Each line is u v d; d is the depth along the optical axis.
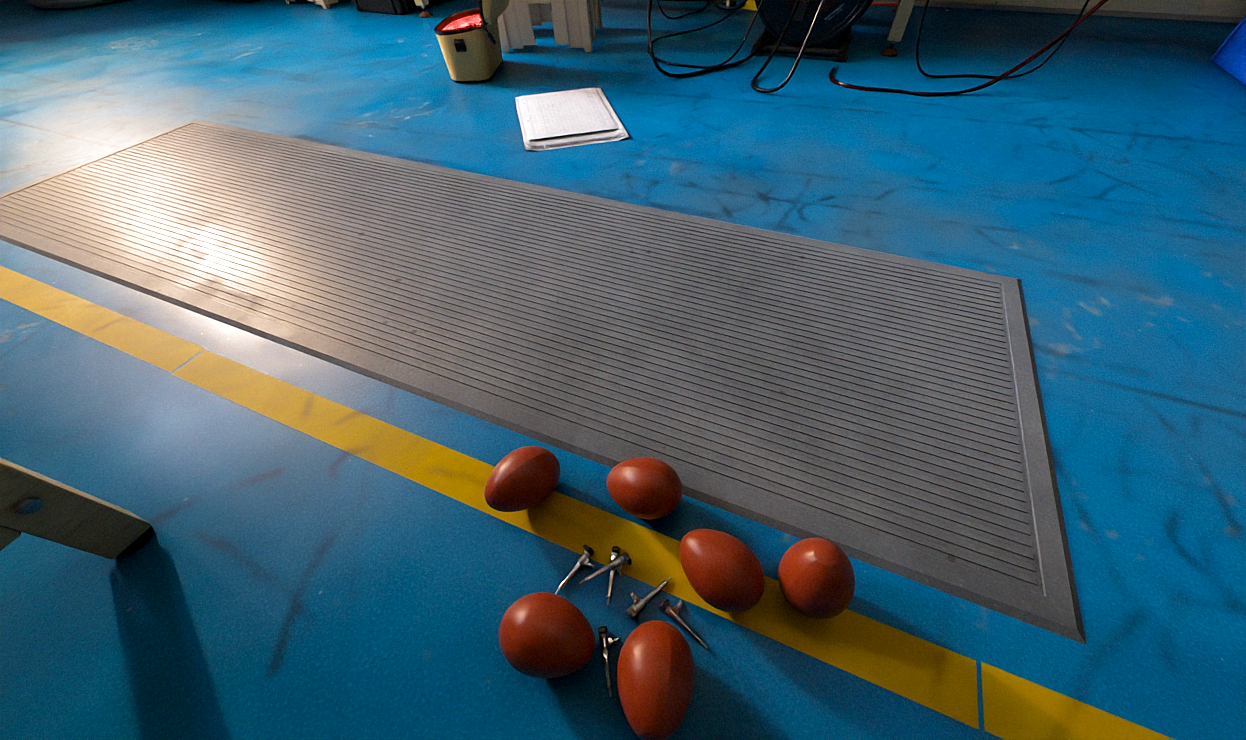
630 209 0.799
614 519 0.436
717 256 0.701
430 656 0.367
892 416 0.500
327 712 0.345
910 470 0.458
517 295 0.654
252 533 0.438
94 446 0.508
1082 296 0.625
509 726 0.336
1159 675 0.345
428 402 0.536
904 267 0.671
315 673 0.361
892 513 0.430
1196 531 0.414
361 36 1.627
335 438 0.506
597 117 1.060
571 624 0.333
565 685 0.351
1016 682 0.345
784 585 0.356
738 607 0.350
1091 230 0.726
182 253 0.750
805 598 0.339
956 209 0.777
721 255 0.705
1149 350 0.558
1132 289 0.631
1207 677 0.344
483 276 0.685
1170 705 0.333
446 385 0.547
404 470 0.477
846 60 1.288
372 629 0.381
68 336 0.629
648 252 0.715
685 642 0.333
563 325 0.611
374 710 0.345
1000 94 1.107
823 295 0.636
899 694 0.342
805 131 0.999
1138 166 0.856
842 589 0.331
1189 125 0.965
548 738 0.331
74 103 1.249
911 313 0.606
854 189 0.830
